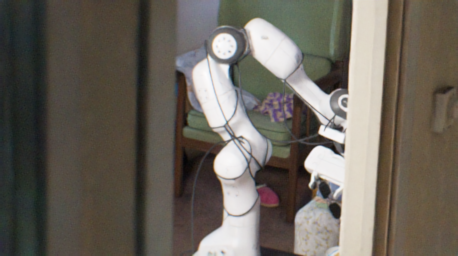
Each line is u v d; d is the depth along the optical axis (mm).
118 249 1700
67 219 1548
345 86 6827
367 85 2648
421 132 2816
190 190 6519
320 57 6497
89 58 1568
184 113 6331
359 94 2659
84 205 1607
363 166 2692
